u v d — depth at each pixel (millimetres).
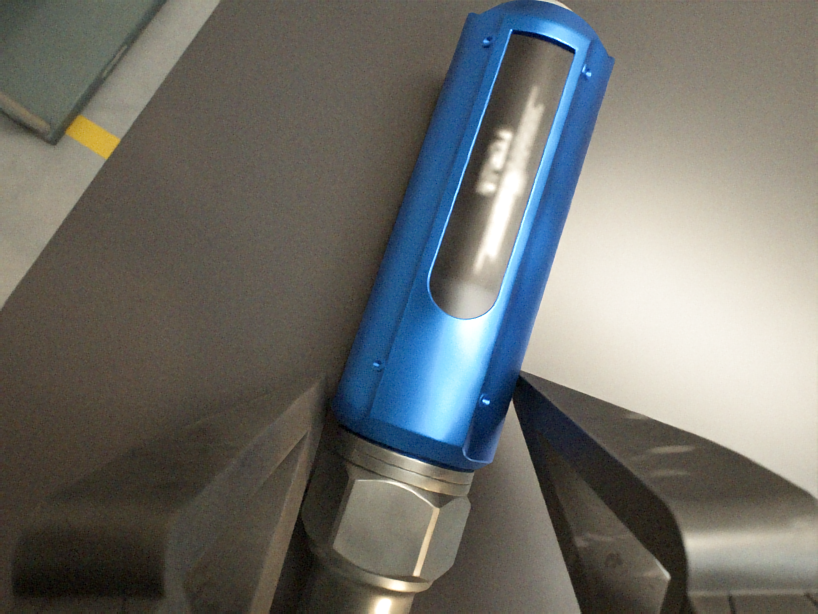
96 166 1143
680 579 68
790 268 165
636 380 161
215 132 177
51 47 1161
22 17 1174
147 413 163
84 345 167
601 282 166
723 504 70
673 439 91
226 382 164
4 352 168
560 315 164
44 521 70
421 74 178
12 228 1127
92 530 69
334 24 182
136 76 1174
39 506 72
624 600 97
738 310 163
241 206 173
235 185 174
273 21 183
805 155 170
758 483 74
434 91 177
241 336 166
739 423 158
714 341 162
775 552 67
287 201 173
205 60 182
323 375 140
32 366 167
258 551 106
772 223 167
